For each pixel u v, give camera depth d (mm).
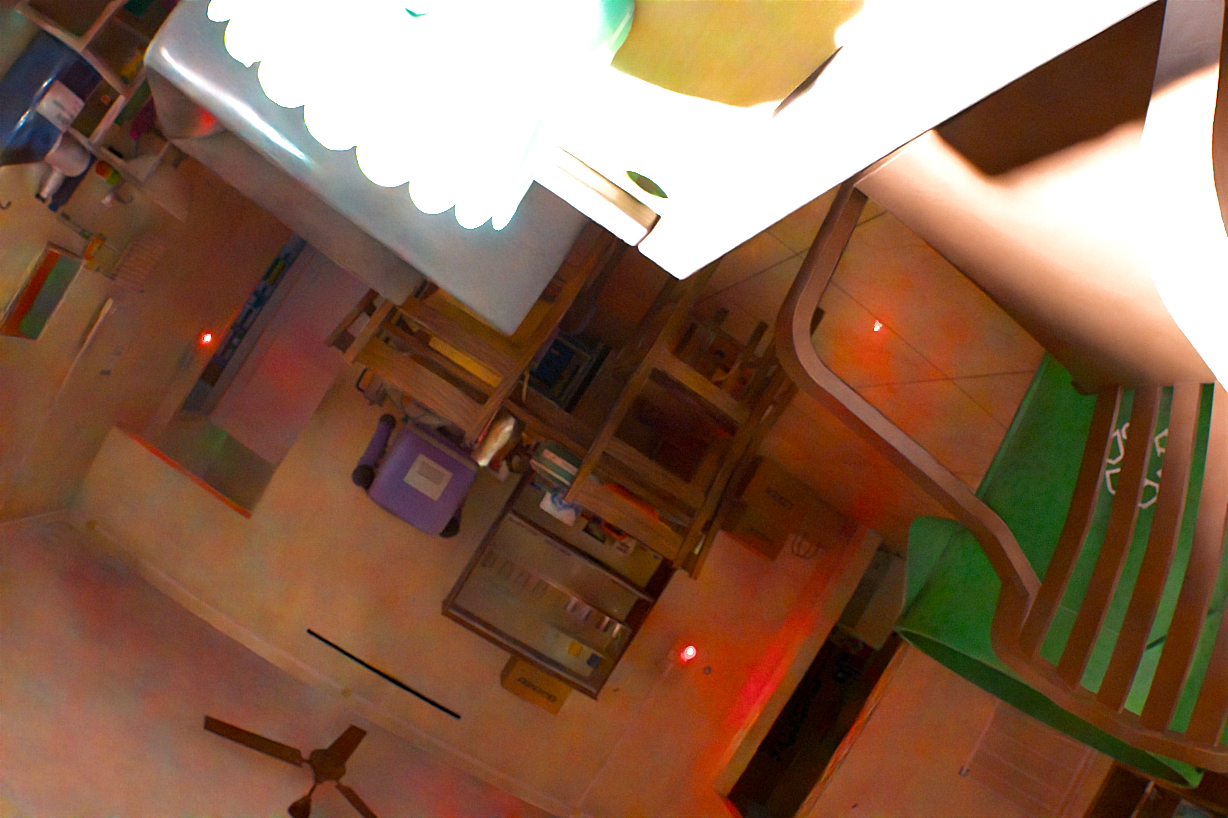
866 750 3475
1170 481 666
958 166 630
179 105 956
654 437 4315
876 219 1541
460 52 255
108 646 3094
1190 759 507
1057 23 187
